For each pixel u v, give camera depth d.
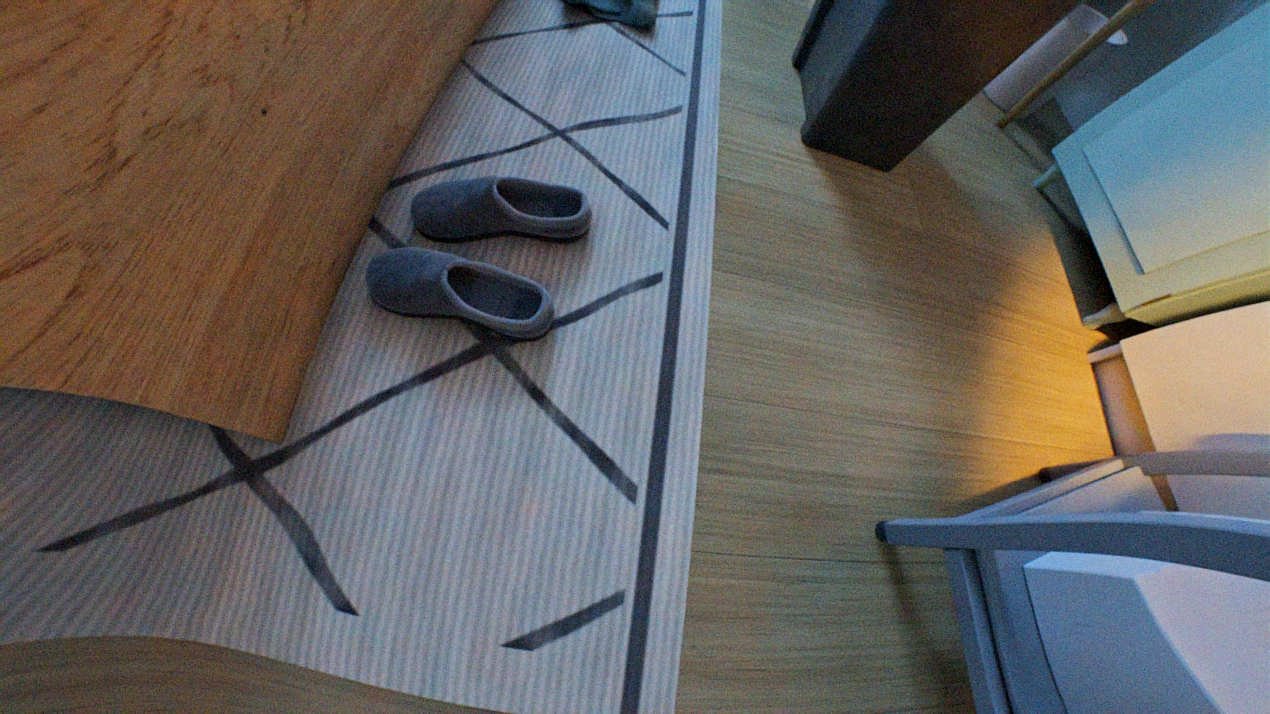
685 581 0.447
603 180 0.625
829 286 0.631
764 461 0.514
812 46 0.772
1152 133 0.610
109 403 0.388
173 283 0.252
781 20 0.927
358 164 0.476
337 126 0.413
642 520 0.461
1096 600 0.291
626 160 0.647
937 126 0.630
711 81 0.764
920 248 0.703
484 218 0.519
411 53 0.519
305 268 0.419
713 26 0.848
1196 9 0.863
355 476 0.423
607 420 0.495
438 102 0.636
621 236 0.592
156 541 0.351
